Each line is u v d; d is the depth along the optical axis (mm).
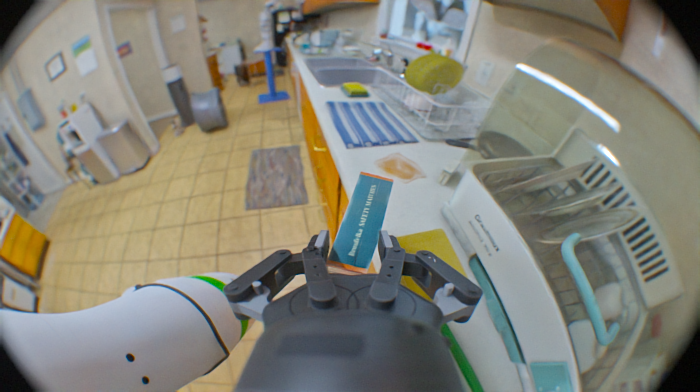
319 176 1093
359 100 713
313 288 89
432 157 498
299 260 136
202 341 115
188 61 1986
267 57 2234
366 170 449
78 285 718
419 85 677
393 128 569
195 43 1801
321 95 734
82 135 949
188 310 130
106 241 1070
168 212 1351
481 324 235
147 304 100
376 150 500
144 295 110
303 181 1626
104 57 723
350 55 1421
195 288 170
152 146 1804
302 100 1388
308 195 1548
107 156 1366
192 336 109
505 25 402
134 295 104
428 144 537
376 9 1123
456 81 657
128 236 1149
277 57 3912
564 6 137
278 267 123
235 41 3509
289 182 1616
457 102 803
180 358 83
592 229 176
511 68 488
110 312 65
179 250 1153
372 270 414
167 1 1045
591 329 111
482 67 604
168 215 1332
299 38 1978
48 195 1239
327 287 91
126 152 1428
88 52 553
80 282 744
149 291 121
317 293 86
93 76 788
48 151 914
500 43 470
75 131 926
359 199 196
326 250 166
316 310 83
